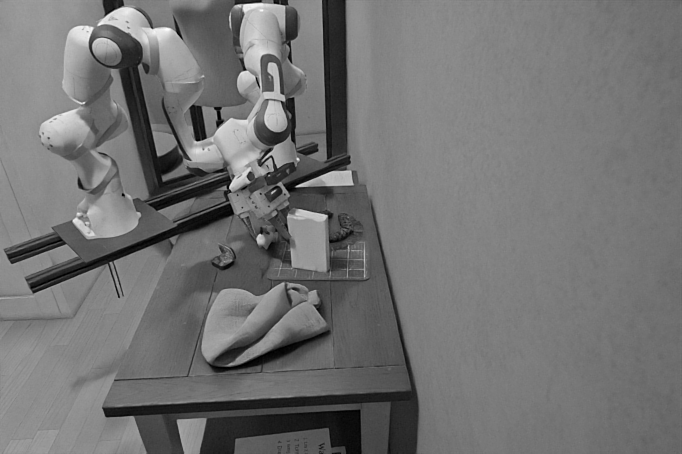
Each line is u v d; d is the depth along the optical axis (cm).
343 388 106.9
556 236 42.0
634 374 32.1
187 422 189.8
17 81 205.7
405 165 114.9
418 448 112.7
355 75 251.6
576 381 39.6
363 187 193.3
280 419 166.7
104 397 200.7
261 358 114.8
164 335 121.9
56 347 225.9
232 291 123.9
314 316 120.0
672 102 27.7
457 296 74.3
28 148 211.6
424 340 100.8
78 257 145.3
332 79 339.8
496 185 55.9
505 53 51.7
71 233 156.2
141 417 110.9
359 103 234.3
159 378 110.0
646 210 30.3
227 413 115.1
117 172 150.3
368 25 181.8
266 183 130.6
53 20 236.0
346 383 108.1
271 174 130.6
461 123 68.6
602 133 34.6
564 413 41.9
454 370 77.8
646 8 29.5
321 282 140.0
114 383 108.8
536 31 44.3
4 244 222.2
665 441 29.4
